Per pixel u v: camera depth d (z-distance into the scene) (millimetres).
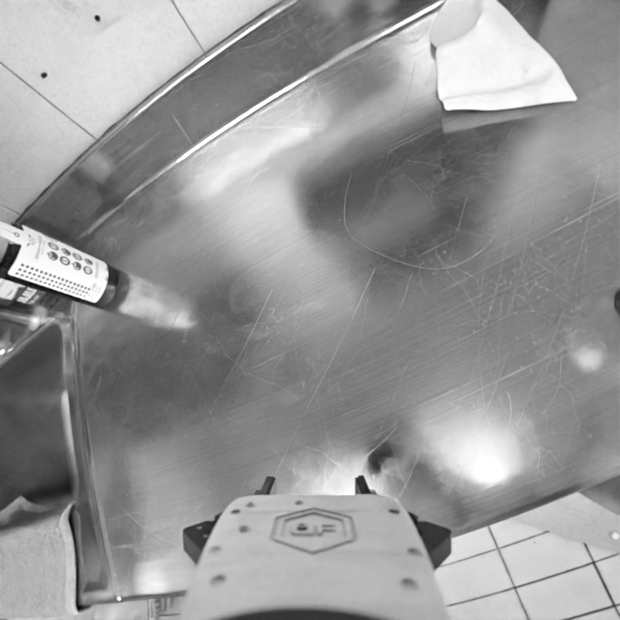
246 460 309
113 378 409
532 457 217
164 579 310
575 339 224
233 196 401
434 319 275
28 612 370
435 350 268
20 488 595
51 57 288
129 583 325
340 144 359
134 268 444
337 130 366
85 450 401
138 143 412
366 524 127
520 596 751
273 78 396
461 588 815
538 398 226
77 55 297
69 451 734
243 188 398
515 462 221
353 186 338
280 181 378
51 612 352
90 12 268
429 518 235
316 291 325
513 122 284
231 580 92
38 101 320
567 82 270
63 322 501
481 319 258
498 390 240
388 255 305
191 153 458
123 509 353
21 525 441
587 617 675
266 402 317
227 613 78
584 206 242
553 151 262
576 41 275
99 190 454
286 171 379
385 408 273
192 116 408
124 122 378
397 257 301
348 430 280
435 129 317
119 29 291
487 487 225
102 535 357
